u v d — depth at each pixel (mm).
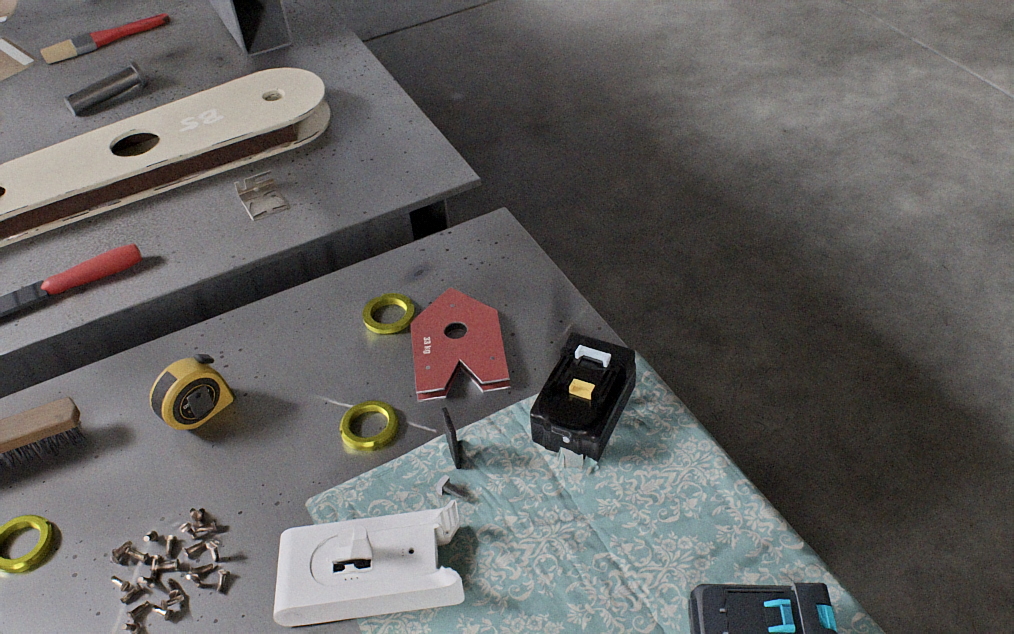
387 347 1096
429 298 1150
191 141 1340
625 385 977
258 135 1359
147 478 988
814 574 860
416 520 891
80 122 1479
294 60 1574
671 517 912
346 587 848
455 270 1183
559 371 973
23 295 1182
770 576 863
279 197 1310
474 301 1118
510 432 996
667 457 961
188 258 1233
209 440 1017
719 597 818
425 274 1181
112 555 925
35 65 1615
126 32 1660
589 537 902
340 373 1073
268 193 1321
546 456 970
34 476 999
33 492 985
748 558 877
